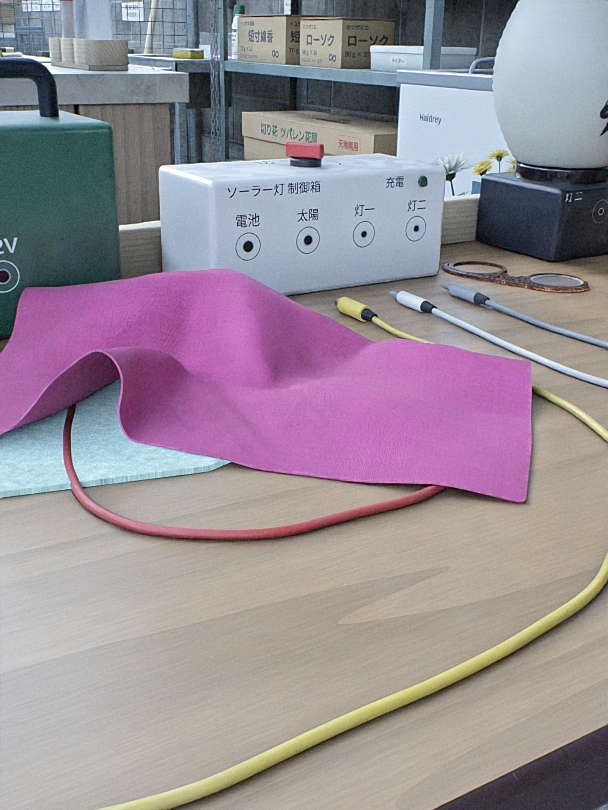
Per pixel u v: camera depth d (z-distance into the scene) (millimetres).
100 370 447
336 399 449
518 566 331
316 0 3446
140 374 443
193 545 340
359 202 667
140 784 232
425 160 2137
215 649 283
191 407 454
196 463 398
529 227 789
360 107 3326
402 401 449
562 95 731
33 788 231
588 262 782
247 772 233
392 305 648
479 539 348
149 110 1074
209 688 266
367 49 2770
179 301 523
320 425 430
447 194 2092
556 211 760
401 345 514
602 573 320
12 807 225
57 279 561
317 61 2844
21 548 336
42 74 560
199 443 414
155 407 450
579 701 264
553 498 380
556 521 362
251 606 305
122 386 414
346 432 424
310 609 304
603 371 527
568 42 718
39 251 550
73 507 366
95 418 443
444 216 828
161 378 467
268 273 647
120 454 405
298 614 301
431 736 250
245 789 231
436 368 490
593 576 326
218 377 491
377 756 243
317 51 2835
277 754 238
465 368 488
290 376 491
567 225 768
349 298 622
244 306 510
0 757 240
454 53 2474
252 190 620
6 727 250
